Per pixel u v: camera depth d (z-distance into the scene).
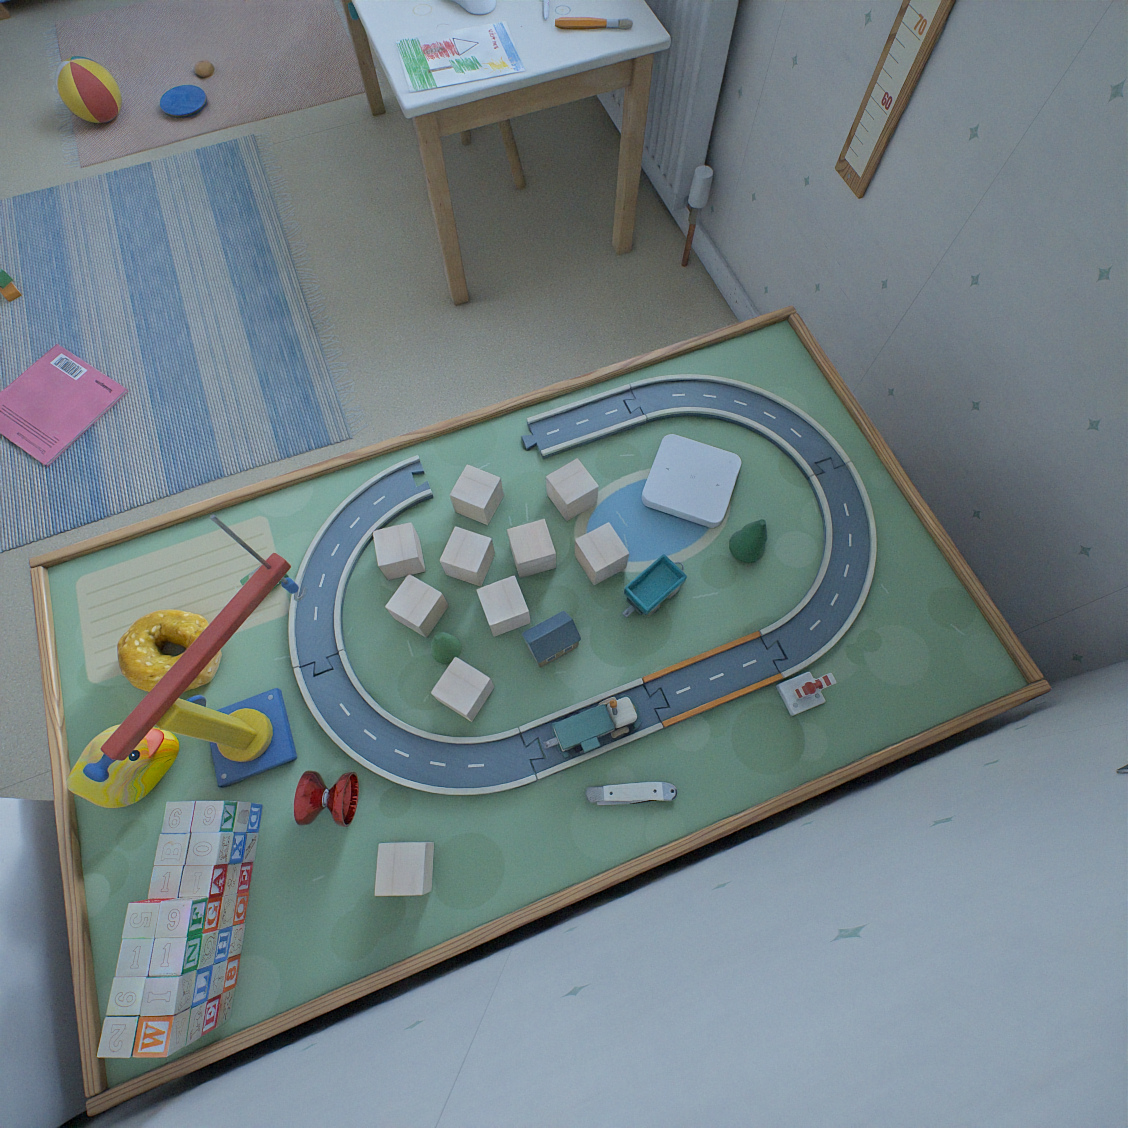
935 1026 0.191
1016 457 0.996
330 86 1.923
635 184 1.502
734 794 0.765
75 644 0.838
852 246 1.165
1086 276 0.808
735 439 0.942
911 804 0.548
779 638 0.825
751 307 1.526
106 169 1.810
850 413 0.953
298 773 0.777
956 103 0.888
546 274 1.658
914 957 0.245
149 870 0.740
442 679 0.767
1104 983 0.177
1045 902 0.244
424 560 0.876
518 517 0.899
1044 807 0.370
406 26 1.232
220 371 1.550
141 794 0.736
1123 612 0.918
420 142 1.235
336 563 0.867
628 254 1.681
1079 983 0.182
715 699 0.798
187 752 0.787
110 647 0.836
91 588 0.865
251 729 0.754
